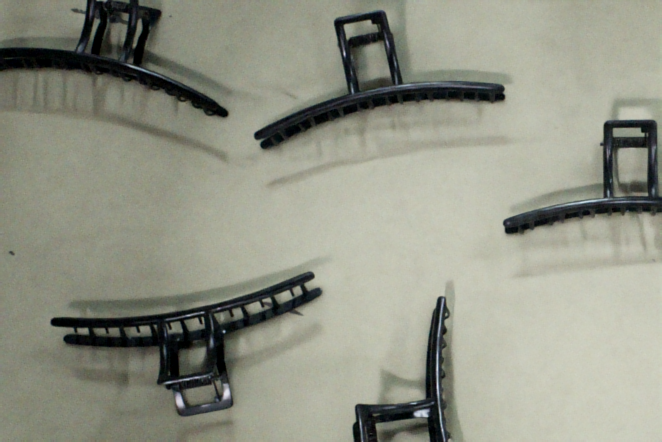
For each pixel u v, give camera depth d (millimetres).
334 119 667
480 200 664
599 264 658
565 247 659
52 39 681
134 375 639
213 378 623
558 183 668
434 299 651
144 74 655
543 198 665
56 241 655
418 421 636
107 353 641
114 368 640
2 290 648
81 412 634
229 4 688
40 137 668
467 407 639
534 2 692
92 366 640
